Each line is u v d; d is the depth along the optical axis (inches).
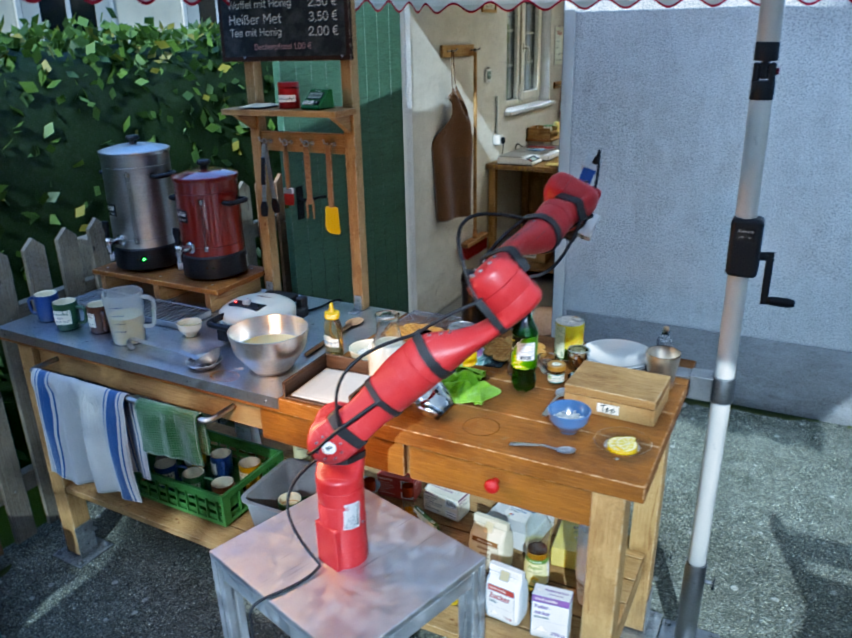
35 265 96.80
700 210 130.66
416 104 163.27
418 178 169.38
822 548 99.45
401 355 49.61
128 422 81.13
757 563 97.10
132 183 93.18
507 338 81.40
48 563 99.70
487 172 205.31
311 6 80.43
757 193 63.87
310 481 92.27
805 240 124.19
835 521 104.92
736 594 91.78
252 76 87.86
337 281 143.25
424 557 57.41
